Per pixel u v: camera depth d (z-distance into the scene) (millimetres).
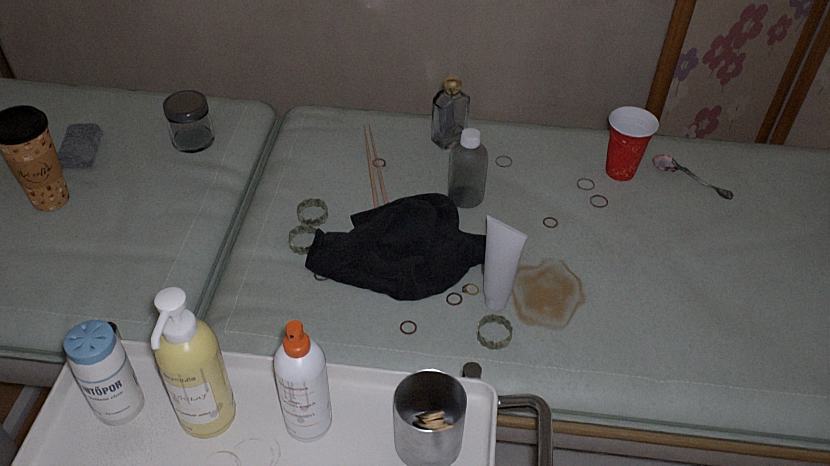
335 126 1388
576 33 1770
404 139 1361
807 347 1055
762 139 1810
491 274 1032
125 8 1871
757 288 1128
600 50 1793
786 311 1097
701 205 1253
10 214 1213
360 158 1324
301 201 1245
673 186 1285
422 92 1940
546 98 1907
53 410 816
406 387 776
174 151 1329
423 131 1378
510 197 1263
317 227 1202
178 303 676
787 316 1091
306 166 1307
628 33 1753
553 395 1011
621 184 1287
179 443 804
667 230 1213
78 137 1309
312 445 804
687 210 1244
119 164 1307
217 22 1867
